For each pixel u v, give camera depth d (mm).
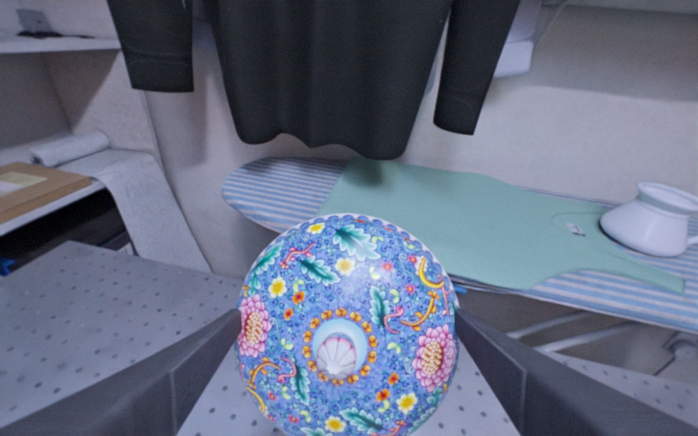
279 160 770
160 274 498
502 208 636
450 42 465
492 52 417
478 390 376
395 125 493
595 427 62
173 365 88
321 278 135
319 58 494
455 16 447
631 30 600
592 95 668
